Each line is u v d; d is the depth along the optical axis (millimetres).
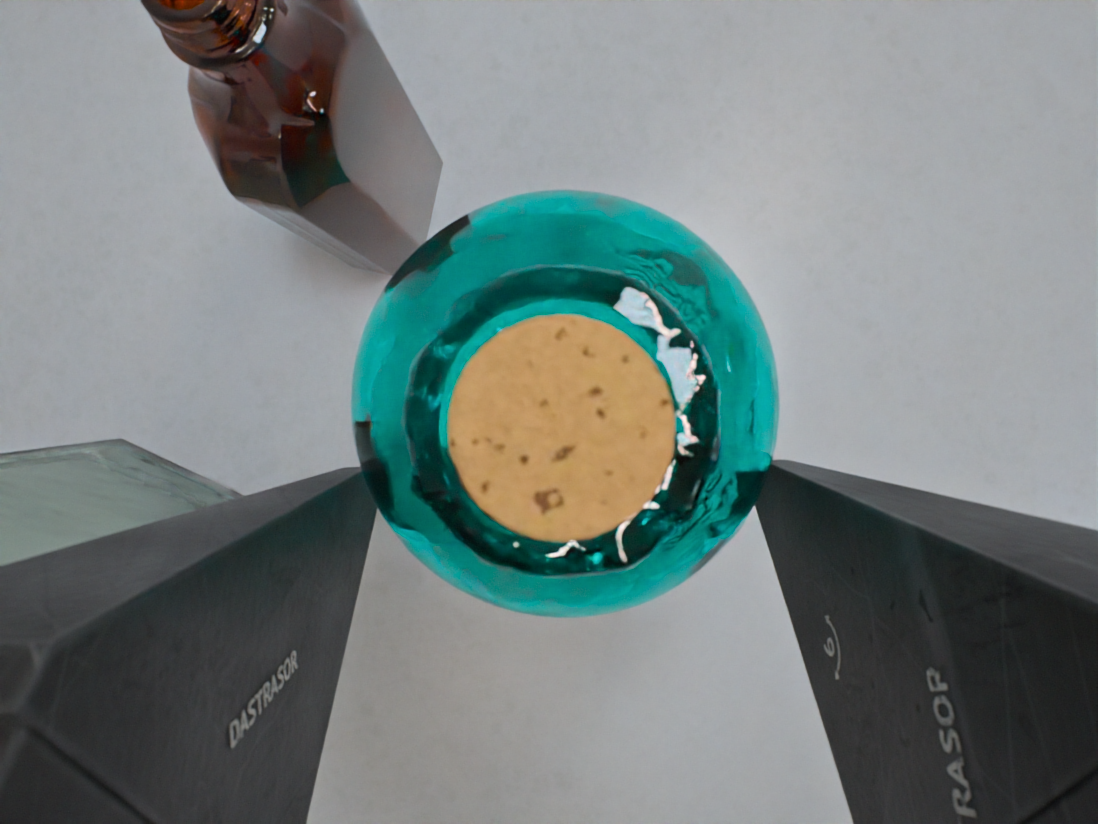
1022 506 271
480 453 55
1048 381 269
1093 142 266
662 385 54
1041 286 268
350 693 284
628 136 274
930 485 272
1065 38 266
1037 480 270
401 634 283
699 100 272
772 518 129
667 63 273
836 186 271
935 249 270
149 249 283
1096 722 51
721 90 272
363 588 283
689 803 279
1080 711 53
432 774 283
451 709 282
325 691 107
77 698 50
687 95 273
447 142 277
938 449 272
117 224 284
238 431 283
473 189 277
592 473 54
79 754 50
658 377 54
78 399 286
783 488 123
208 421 284
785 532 122
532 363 54
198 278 283
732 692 277
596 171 275
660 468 54
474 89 276
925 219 270
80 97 283
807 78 270
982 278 269
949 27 268
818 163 271
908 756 80
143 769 58
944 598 72
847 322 272
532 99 275
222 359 283
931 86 268
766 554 275
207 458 284
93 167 284
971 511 85
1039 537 71
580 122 275
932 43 268
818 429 273
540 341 54
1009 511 84
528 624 280
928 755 76
